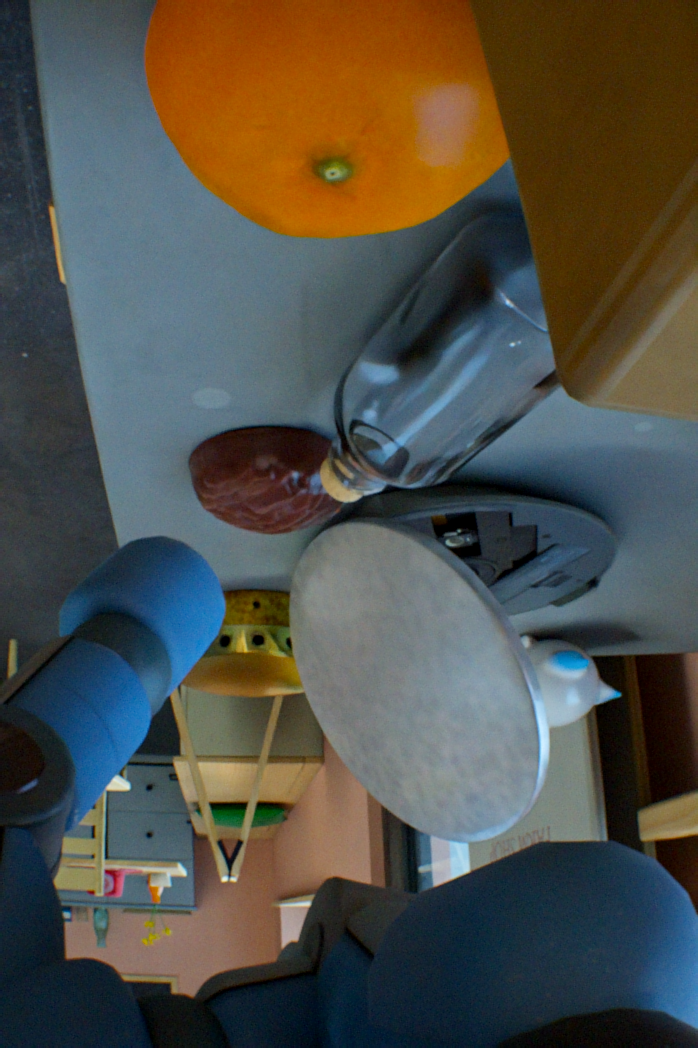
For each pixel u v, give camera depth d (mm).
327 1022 84
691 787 565
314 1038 87
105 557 2260
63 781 104
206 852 5070
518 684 274
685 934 58
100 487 1903
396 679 318
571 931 56
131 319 216
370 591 314
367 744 349
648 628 481
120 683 125
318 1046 87
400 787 342
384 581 307
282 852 4352
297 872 3508
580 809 567
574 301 57
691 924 60
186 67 102
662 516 342
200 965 4780
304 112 102
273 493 270
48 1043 73
